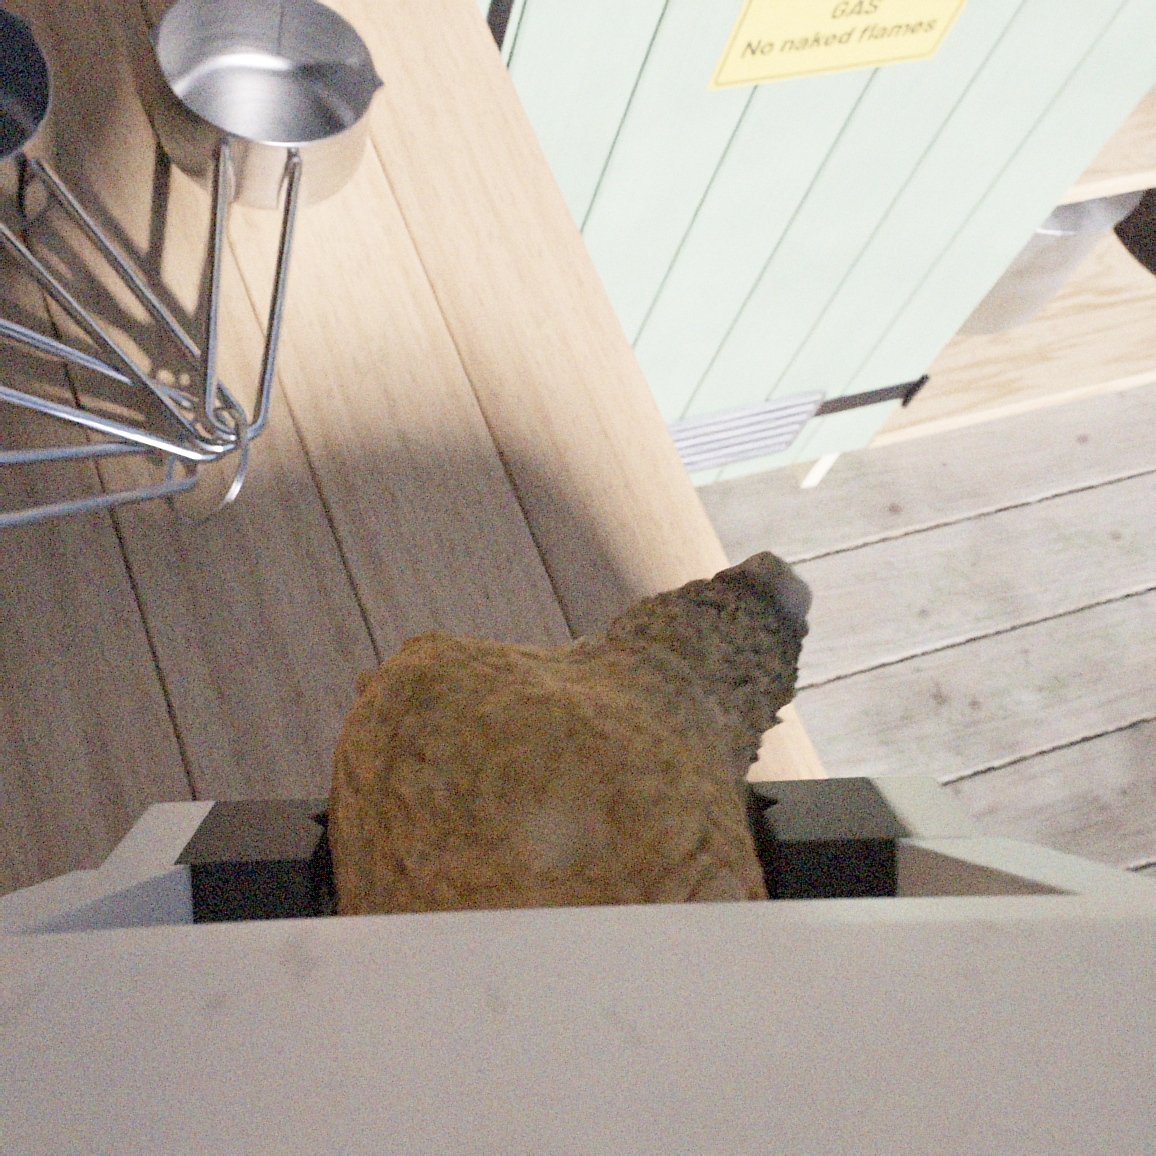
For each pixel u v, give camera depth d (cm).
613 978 6.5
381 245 39.7
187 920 10.6
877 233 107.2
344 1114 5.5
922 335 124.9
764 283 107.4
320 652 34.1
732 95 86.8
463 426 37.8
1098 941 6.7
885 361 126.8
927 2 86.1
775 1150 5.2
